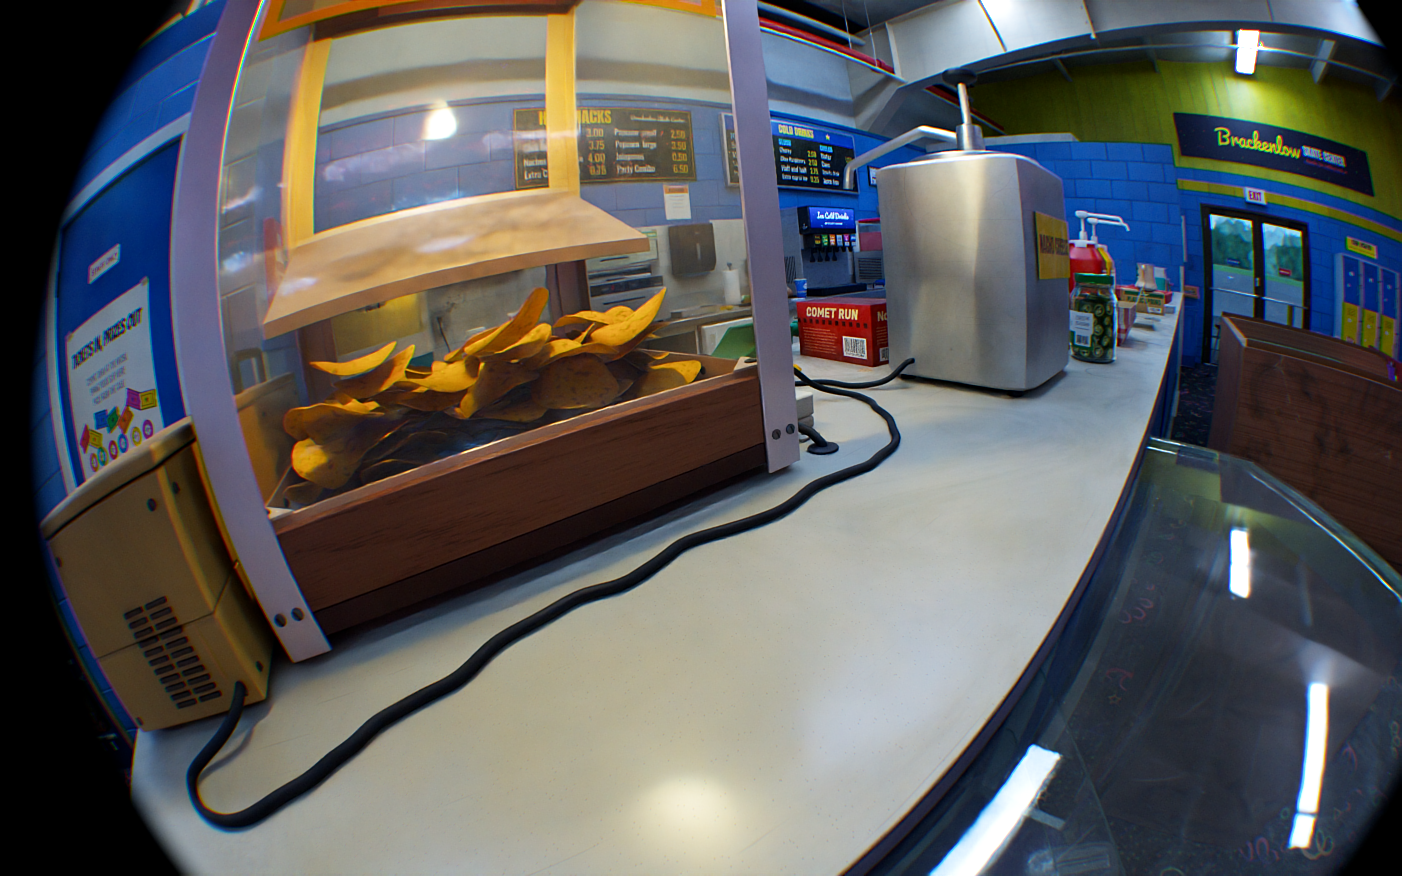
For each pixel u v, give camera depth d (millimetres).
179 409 609
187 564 93
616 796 130
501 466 239
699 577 260
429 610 229
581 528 279
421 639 204
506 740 150
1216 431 663
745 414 345
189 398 107
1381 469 217
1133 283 3704
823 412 518
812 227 3286
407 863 81
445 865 87
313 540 169
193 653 88
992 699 156
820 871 100
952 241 497
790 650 201
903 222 535
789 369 361
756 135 301
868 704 166
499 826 110
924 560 253
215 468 122
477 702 168
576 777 137
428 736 143
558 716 166
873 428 458
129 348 402
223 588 122
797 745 151
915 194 510
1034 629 187
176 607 84
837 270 3679
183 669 79
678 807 127
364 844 80
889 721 156
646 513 337
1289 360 345
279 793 76
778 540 290
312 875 52
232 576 137
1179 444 413
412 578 211
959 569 240
